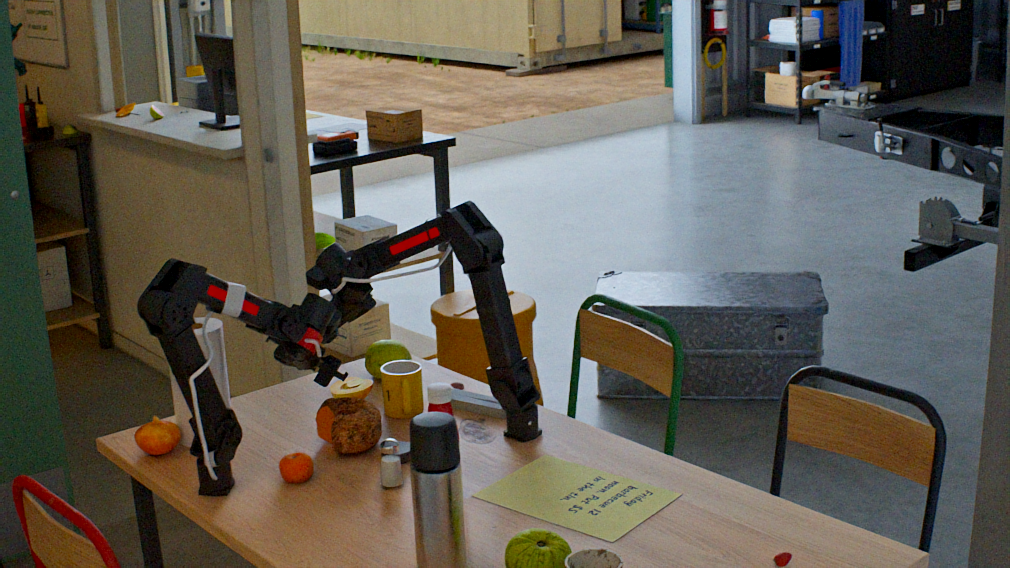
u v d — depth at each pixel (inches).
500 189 308.25
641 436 168.54
